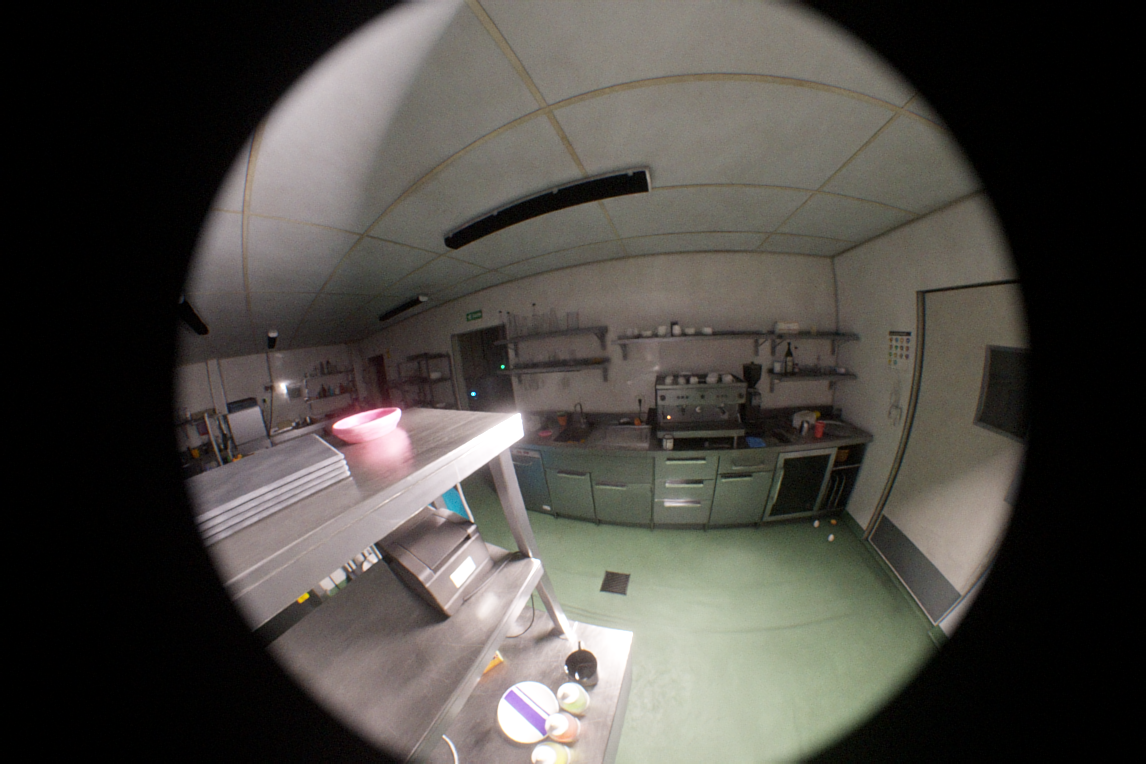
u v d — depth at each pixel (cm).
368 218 65.3
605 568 148.2
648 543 170.6
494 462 33.7
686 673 63.4
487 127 44.8
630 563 151.2
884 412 102.7
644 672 67.9
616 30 18.6
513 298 240.1
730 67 24.6
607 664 35.6
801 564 108.6
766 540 143.1
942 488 46.7
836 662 37.2
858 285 119.7
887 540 77.9
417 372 312.0
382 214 67.3
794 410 183.9
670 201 105.0
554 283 224.9
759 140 49.7
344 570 87.5
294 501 8.8
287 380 219.9
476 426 30.7
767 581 106.8
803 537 131.3
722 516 162.3
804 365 175.7
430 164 52.4
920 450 68.7
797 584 95.0
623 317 214.6
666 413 187.9
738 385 152.5
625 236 154.9
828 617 63.3
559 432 219.0
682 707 45.8
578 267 215.4
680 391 164.8
